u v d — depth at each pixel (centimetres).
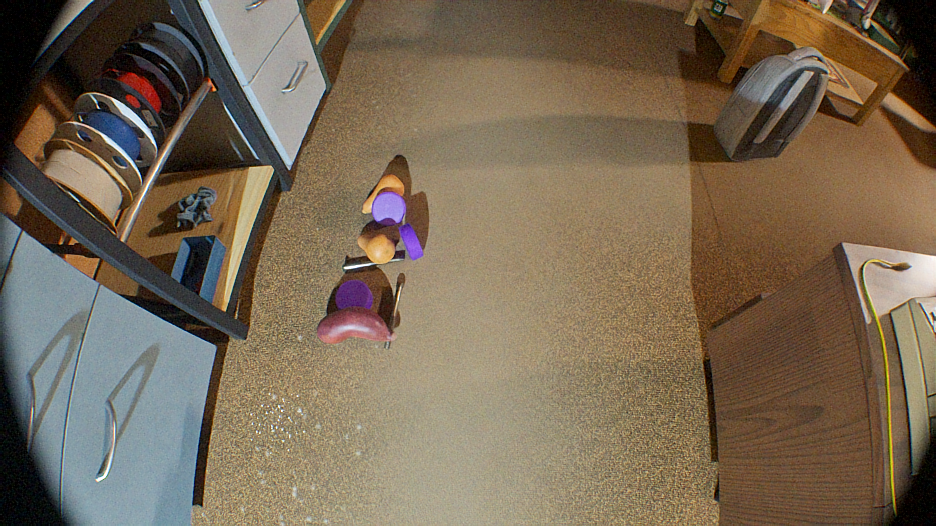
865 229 93.0
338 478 66.1
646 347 78.1
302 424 70.8
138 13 46.6
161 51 45.1
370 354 78.0
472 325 80.9
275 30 74.5
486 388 74.8
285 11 76.7
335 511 63.0
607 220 92.8
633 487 64.9
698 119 111.7
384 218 89.1
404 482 66.3
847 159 108.7
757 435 48.8
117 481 37.3
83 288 36.1
